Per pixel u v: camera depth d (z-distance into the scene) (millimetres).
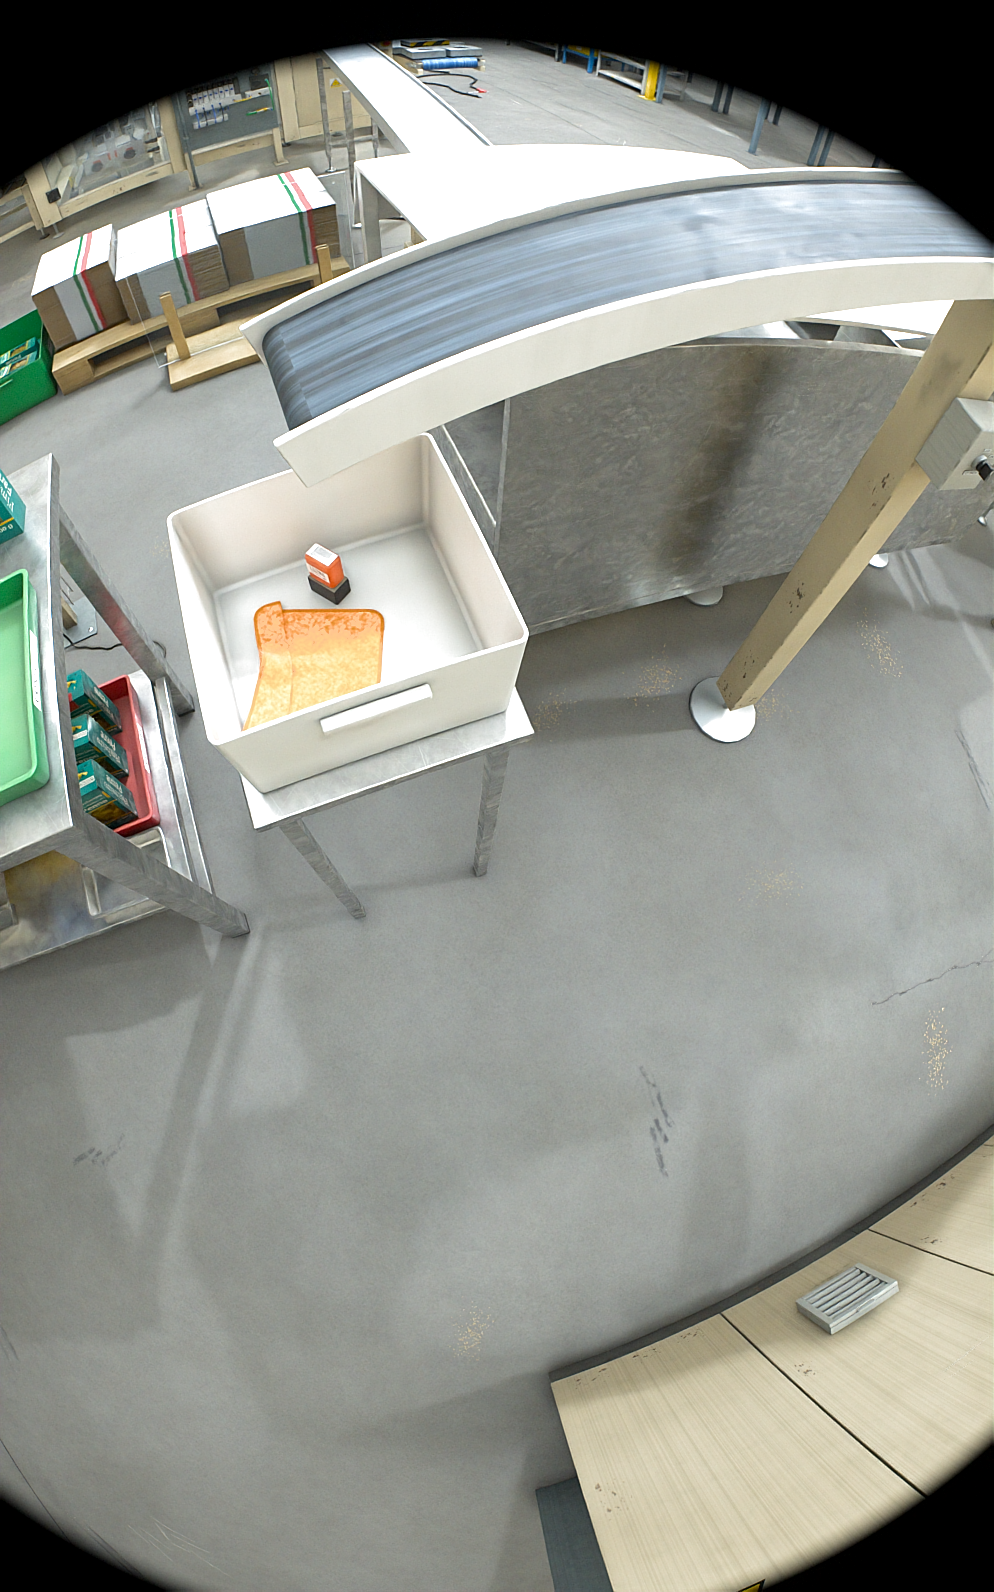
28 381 1923
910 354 789
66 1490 1126
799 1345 969
